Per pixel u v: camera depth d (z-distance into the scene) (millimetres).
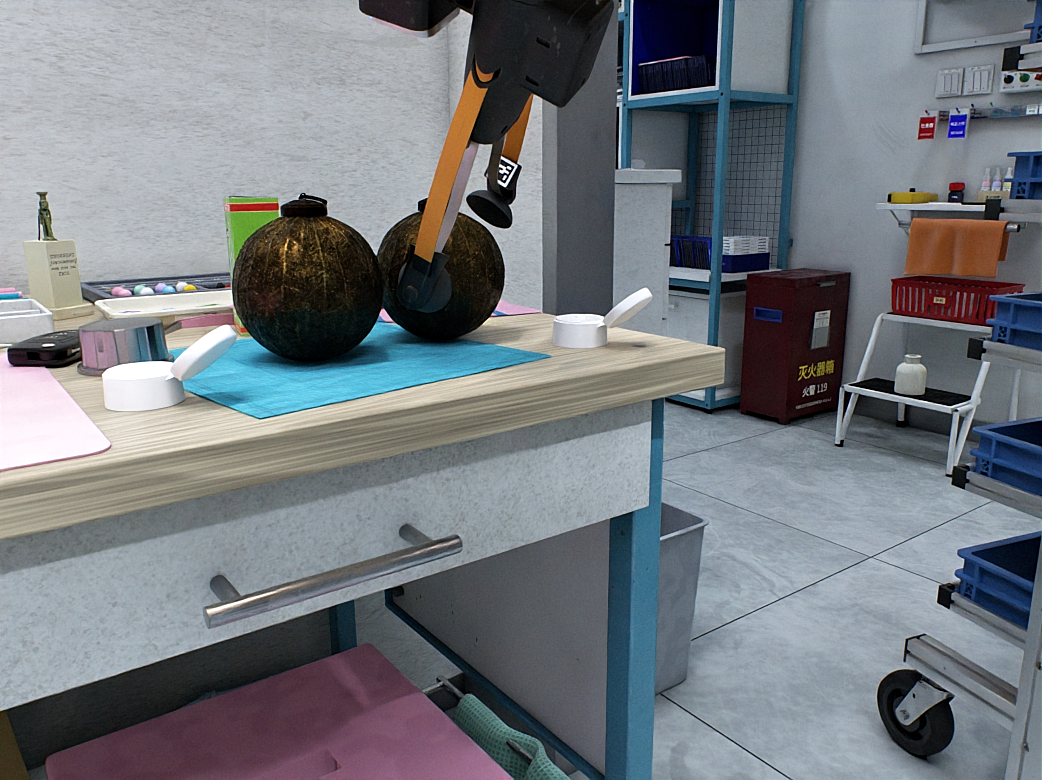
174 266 1038
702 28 3484
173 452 390
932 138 2742
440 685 1159
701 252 3329
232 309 739
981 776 1267
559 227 1067
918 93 2854
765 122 3364
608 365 556
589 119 1063
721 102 2973
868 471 2593
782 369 3050
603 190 1098
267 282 519
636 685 686
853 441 2891
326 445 436
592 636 821
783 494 2409
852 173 3093
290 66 1076
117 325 541
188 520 421
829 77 3110
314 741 663
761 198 3432
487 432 496
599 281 1124
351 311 536
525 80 464
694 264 3360
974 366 2837
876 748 1331
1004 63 1051
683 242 3403
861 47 2994
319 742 662
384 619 1323
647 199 1636
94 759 644
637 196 1619
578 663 847
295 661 1243
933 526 2179
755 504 2336
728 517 2248
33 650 389
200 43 1008
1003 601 1150
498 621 962
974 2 2669
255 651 1202
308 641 1250
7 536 356
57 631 394
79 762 641
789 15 3123
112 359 536
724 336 3291
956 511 2276
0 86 899
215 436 407
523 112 572
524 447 542
